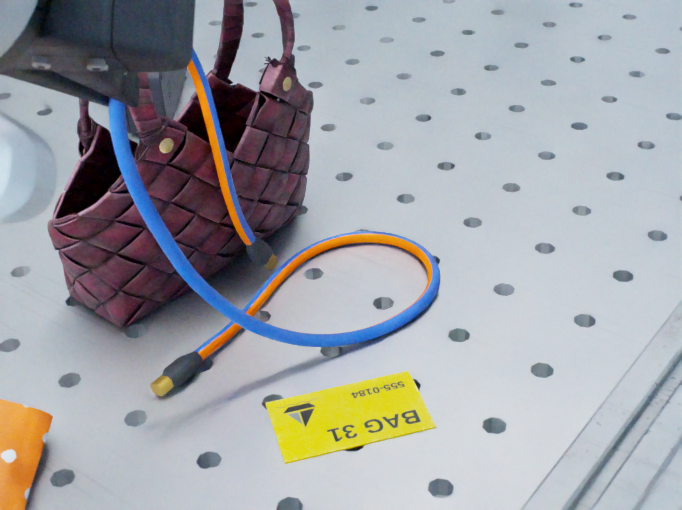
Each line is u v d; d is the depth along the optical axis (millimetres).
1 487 503
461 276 640
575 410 543
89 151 592
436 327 602
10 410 527
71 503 509
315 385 568
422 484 508
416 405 551
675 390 495
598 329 594
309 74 874
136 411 561
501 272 641
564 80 842
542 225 679
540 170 734
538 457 518
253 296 635
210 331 610
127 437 544
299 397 560
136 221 571
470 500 498
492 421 544
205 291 530
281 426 543
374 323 608
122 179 554
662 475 452
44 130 819
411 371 573
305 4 995
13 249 688
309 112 657
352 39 926
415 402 552
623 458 470
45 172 281
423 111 812
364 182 733
